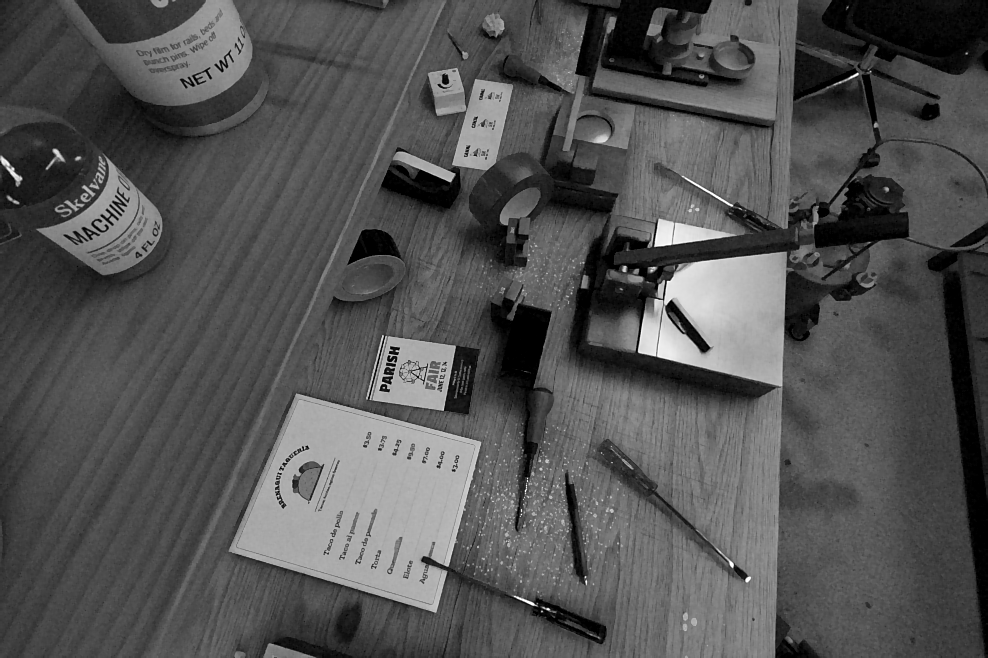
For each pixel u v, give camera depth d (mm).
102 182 197
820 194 2004
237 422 208
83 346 221
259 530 667
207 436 206
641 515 684
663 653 622
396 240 853
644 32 928
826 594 1452
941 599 1451
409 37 298
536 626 632
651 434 727
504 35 1050
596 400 746
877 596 1452
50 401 211
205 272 235
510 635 628
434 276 826
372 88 282
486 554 664
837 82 2052
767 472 708
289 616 635
